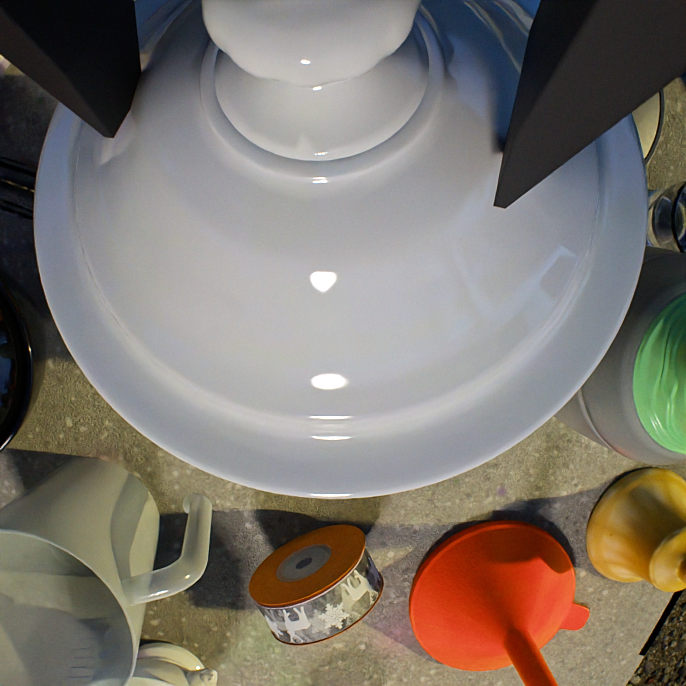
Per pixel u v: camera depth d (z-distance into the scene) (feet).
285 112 0.237
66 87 0.236
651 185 1.181
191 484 1.206
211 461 0.332
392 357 0.293
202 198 0.257
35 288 1.120
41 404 1.157
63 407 1.162
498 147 0.260
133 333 0.318
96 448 1.180
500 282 0.290
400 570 1.272
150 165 0.267
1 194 1.095
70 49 0.225
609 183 0.338
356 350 0.287
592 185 0.317
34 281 1.118
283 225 0.252
